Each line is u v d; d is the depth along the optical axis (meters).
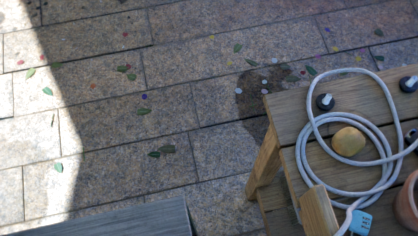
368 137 0.669
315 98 0.699
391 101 0.687
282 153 0.659
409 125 0.677
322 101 0.686
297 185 0.636
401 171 0.644
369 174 0.643
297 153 0.650
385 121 0.680
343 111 0.688
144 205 0.566
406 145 0.662
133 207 0.565
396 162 0.651
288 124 0.679
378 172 0.644
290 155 0.657
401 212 0.579
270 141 0.827
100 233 0.551
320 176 0.642
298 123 0.680
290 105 0.694
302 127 0.677
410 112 0.687
